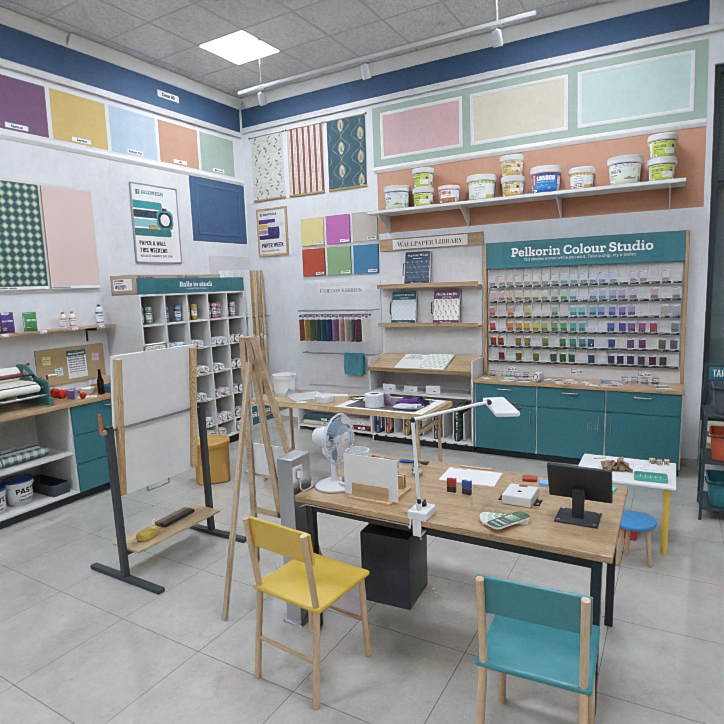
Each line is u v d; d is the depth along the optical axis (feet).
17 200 15.422
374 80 20.039
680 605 9.627
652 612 9.469
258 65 19.595
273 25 16.616
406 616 9.687
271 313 24.022
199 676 8.314
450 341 19.993
